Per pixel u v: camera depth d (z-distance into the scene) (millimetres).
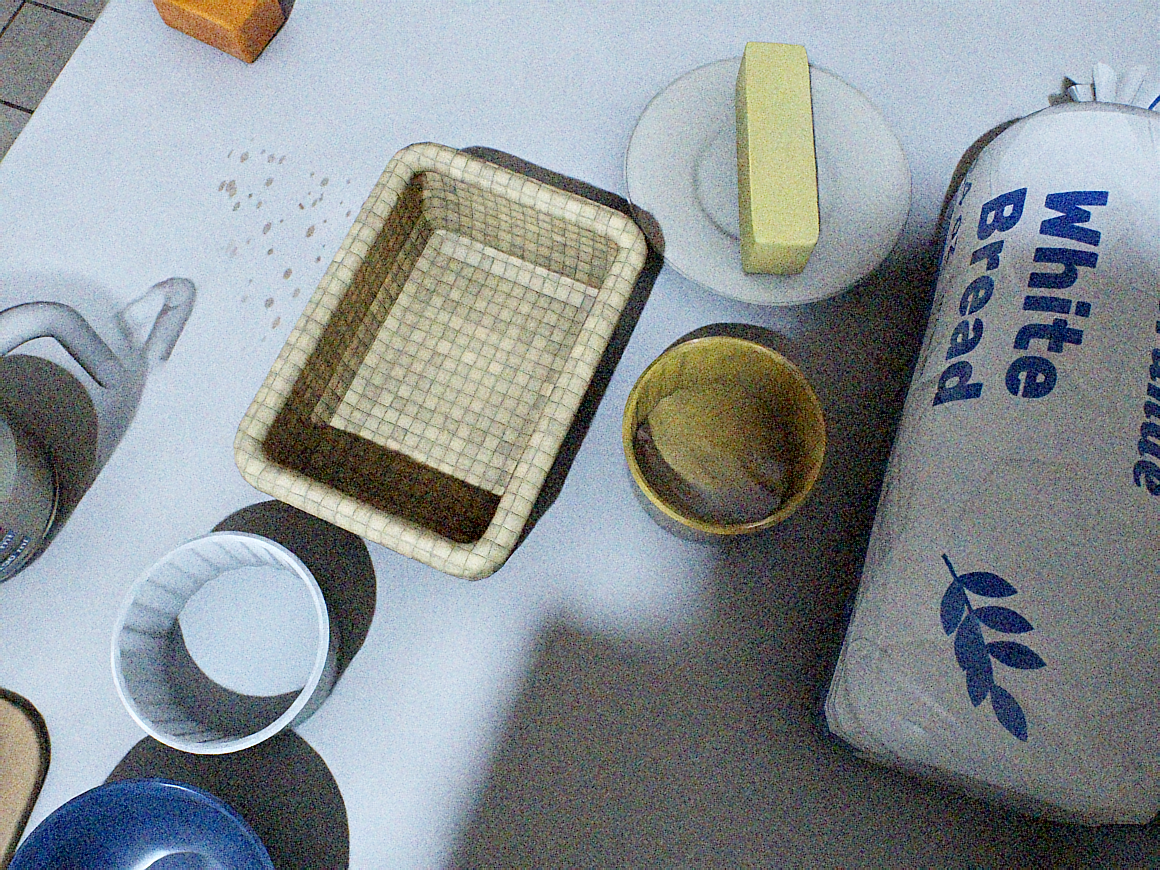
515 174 424
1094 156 369
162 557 395
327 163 506
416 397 459
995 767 303
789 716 422
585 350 398
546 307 473
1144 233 355
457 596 438
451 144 510
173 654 423
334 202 499
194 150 508
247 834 356
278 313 480
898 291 485
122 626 387
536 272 475
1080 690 305
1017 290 362
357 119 514
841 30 533
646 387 426
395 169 424
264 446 391
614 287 407
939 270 435
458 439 453
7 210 497
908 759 334
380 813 409
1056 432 332
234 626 427
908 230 495
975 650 314
